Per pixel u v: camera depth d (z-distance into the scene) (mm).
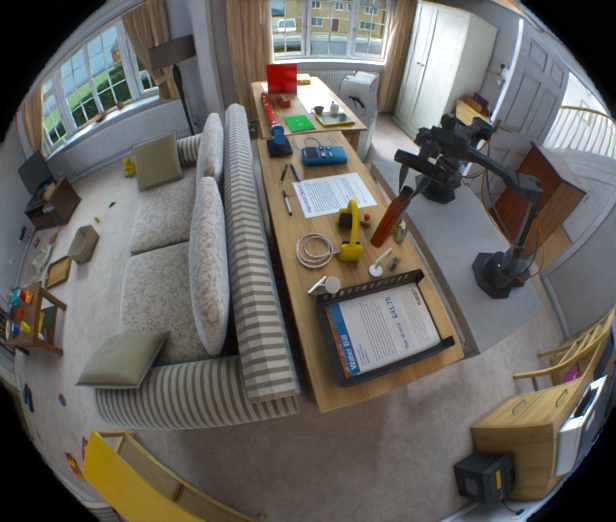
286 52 2190
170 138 1350
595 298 1002
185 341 940
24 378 831
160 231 1247
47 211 1649
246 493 911
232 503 859
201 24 1204
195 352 922
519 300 738
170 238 1242
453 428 1118
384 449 1082
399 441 1104
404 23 1782
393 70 2452
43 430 622
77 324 1320
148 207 1348
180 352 914
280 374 610
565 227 2083
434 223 913
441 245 856
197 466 968
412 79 2250
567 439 343
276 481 971
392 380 590
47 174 1417
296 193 934
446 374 1308
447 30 1343
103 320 1375
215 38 1682
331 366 610
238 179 978
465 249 852
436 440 1088
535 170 1226
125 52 1429
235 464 1008
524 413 796
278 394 572
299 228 844
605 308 854
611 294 780
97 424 954
